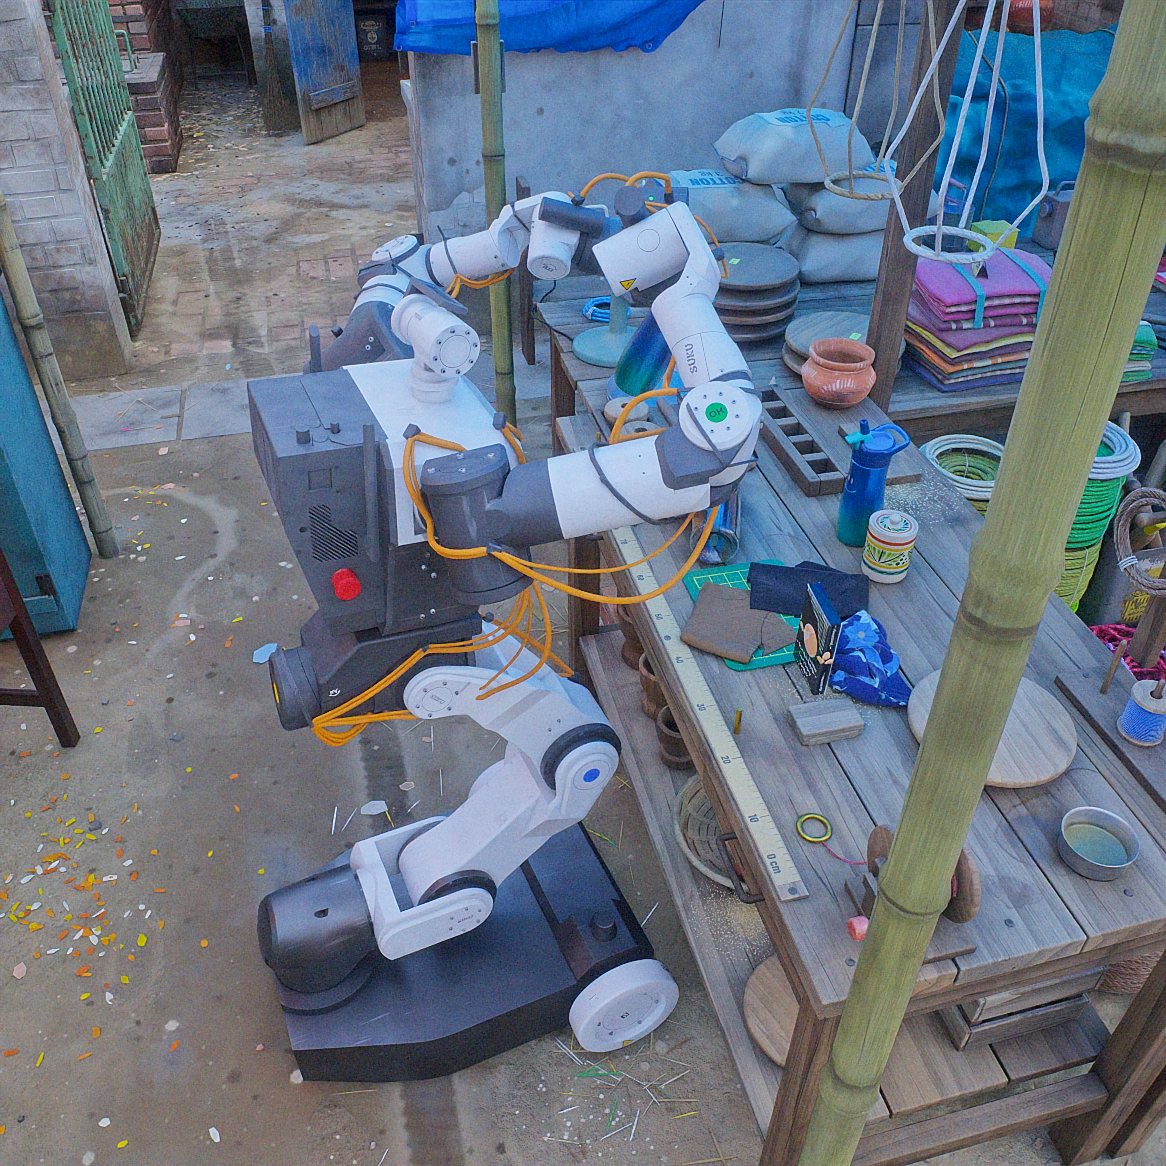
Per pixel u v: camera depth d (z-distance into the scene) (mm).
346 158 6180
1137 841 1233
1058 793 1337
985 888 1224
